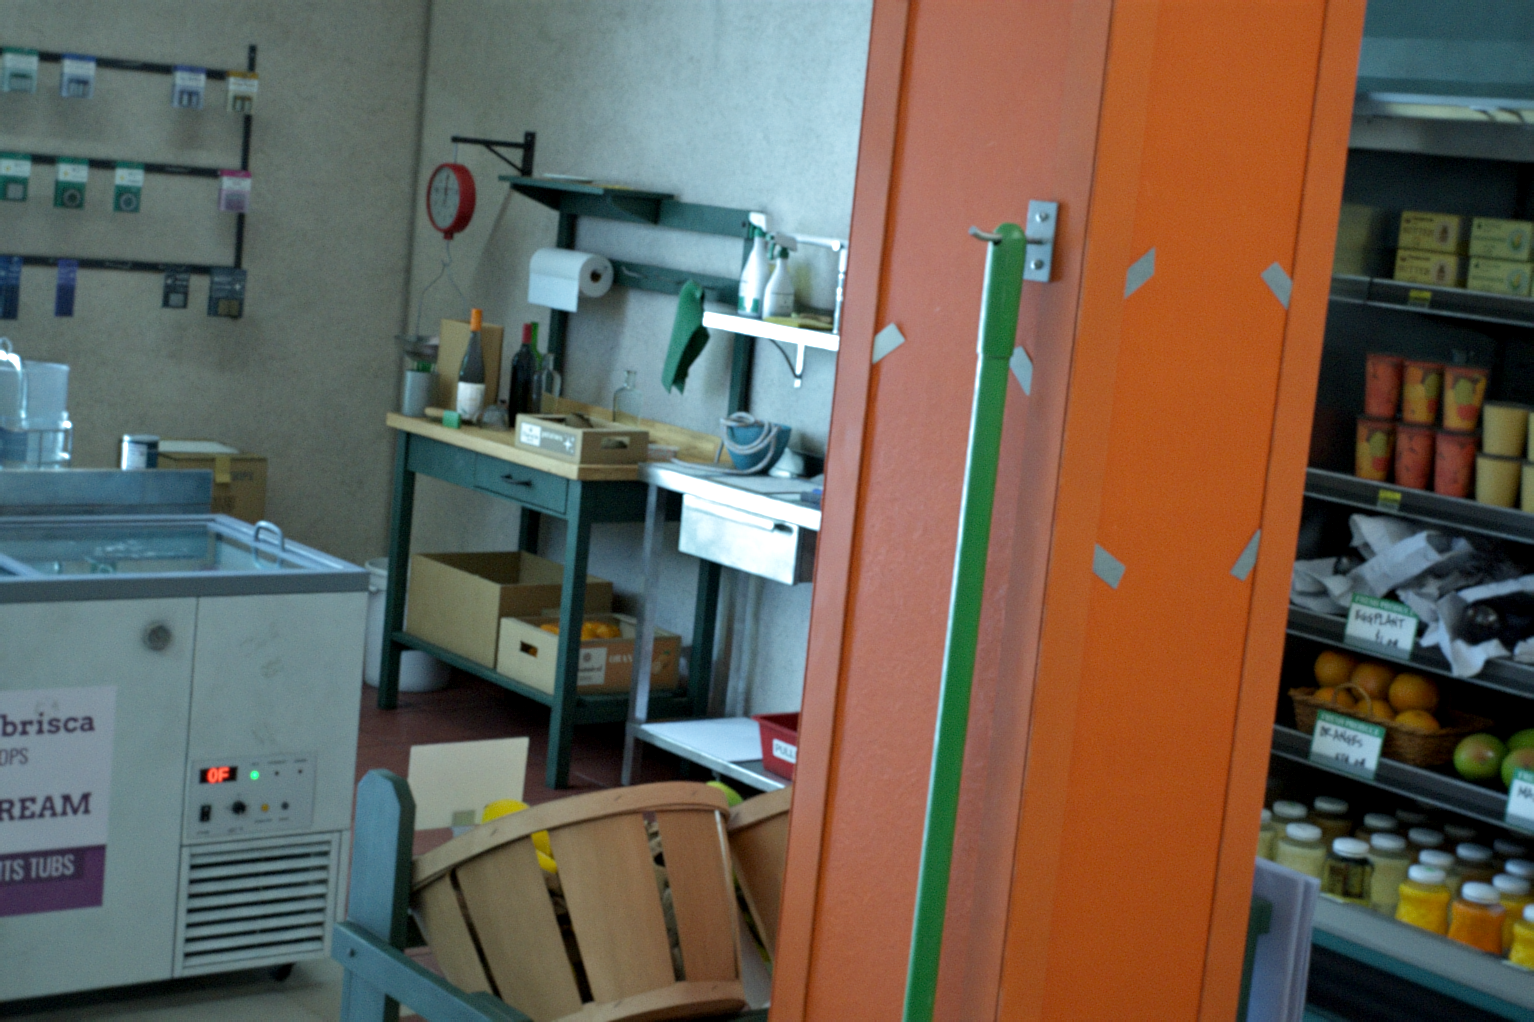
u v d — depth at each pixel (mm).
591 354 7487
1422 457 4205
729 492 6283
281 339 8076
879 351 2073
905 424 2050
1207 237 1963
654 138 7227
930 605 2028
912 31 2039
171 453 7476
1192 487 2001
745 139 6892
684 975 2393
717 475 6484
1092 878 2007
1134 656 1993
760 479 6467
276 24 7883
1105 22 1866
